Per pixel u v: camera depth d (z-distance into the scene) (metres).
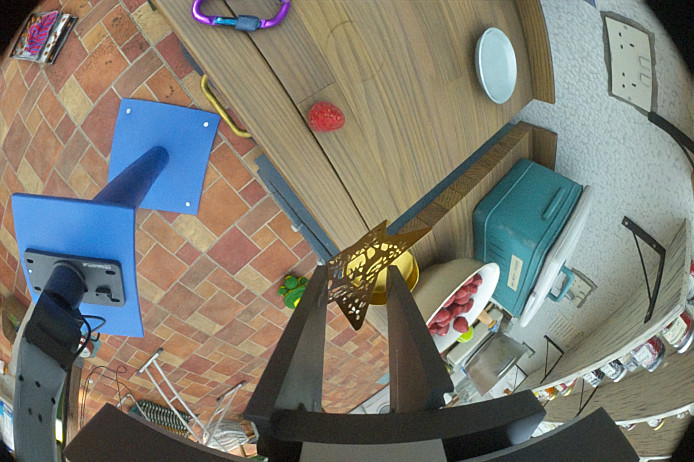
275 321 1.590
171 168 0.821
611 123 0.203
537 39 0.219
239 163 0.981
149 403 1.351
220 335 1.415
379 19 0.160
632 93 0.115
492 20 0.200
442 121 0.260
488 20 0.198
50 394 0.065
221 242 1.126
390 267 0.103
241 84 0.150
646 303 0.195
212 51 0.123
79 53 0.299
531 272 0.331
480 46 0.194
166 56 0.571
